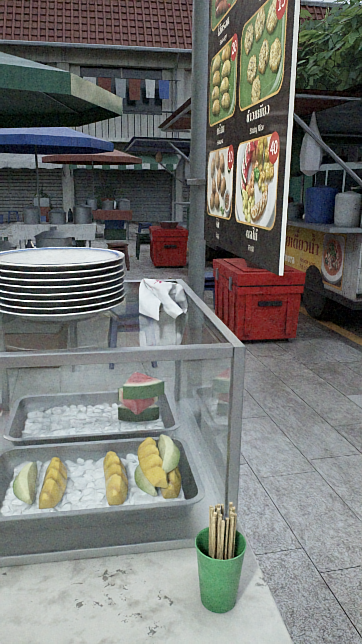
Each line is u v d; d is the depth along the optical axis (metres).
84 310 0.719
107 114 4.240
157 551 0.698
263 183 0.663
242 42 0.732
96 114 4.428
